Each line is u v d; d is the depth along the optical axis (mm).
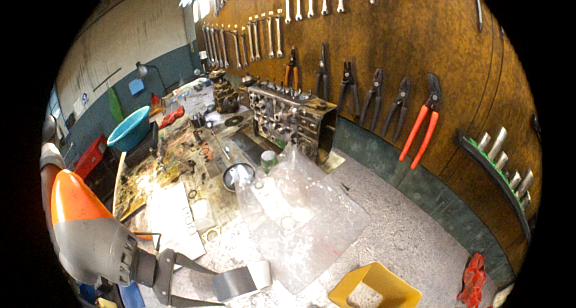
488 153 129
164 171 540
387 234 363
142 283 112
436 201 341
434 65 189
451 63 151
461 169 231
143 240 331
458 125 204
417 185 386
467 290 139
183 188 478
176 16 1182
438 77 196
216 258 335
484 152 143
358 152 529
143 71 761
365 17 237
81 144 814
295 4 332
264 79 697
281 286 295
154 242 331
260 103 513
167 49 1472
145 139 657
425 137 283
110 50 641
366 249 344
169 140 696
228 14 581
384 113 363
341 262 328
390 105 335
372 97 365
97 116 994
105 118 1158
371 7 206
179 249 333
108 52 627
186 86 1324
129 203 419
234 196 465
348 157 569
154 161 587
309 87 522
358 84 377
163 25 1137
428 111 258
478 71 99
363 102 397
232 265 326
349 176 509
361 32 274
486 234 170
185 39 1579
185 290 260
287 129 512
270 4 387
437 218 351
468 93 149
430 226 353
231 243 366
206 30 847
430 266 268
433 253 292
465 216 252
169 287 144
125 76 1156
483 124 143
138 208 411
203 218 410
